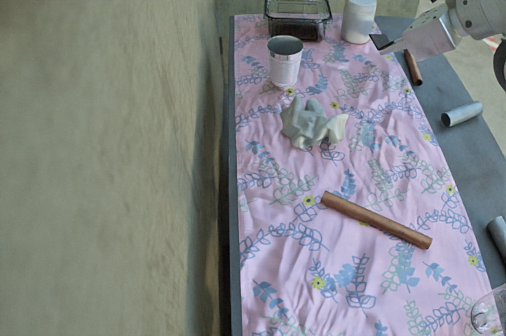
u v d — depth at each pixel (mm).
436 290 498
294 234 567
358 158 659
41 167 163
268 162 656
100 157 245
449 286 500
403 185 620
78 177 207
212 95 1144
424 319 471
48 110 171
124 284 271
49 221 167
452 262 524
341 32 902
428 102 758
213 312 832
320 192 615
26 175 148
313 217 585
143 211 345
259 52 867
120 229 276
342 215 587
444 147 676
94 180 232
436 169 641
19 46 139
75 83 204
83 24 211
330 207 596
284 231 571
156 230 389
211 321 781
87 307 199
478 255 528
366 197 607
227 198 1341
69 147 196
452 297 488
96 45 235
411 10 1380
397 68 832
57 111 181
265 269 532
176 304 451
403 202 599
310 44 889
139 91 347
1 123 129
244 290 512
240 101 756
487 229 558
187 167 620
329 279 519
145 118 368
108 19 256
